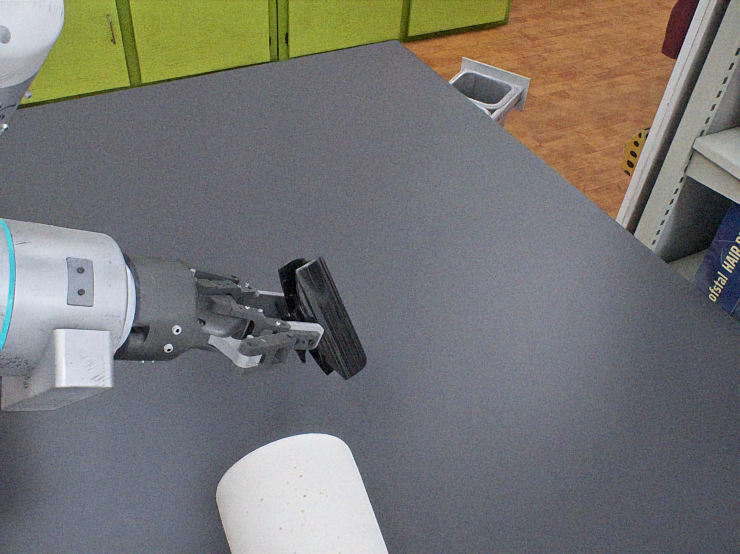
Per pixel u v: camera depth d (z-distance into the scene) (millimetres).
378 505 659
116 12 2701
